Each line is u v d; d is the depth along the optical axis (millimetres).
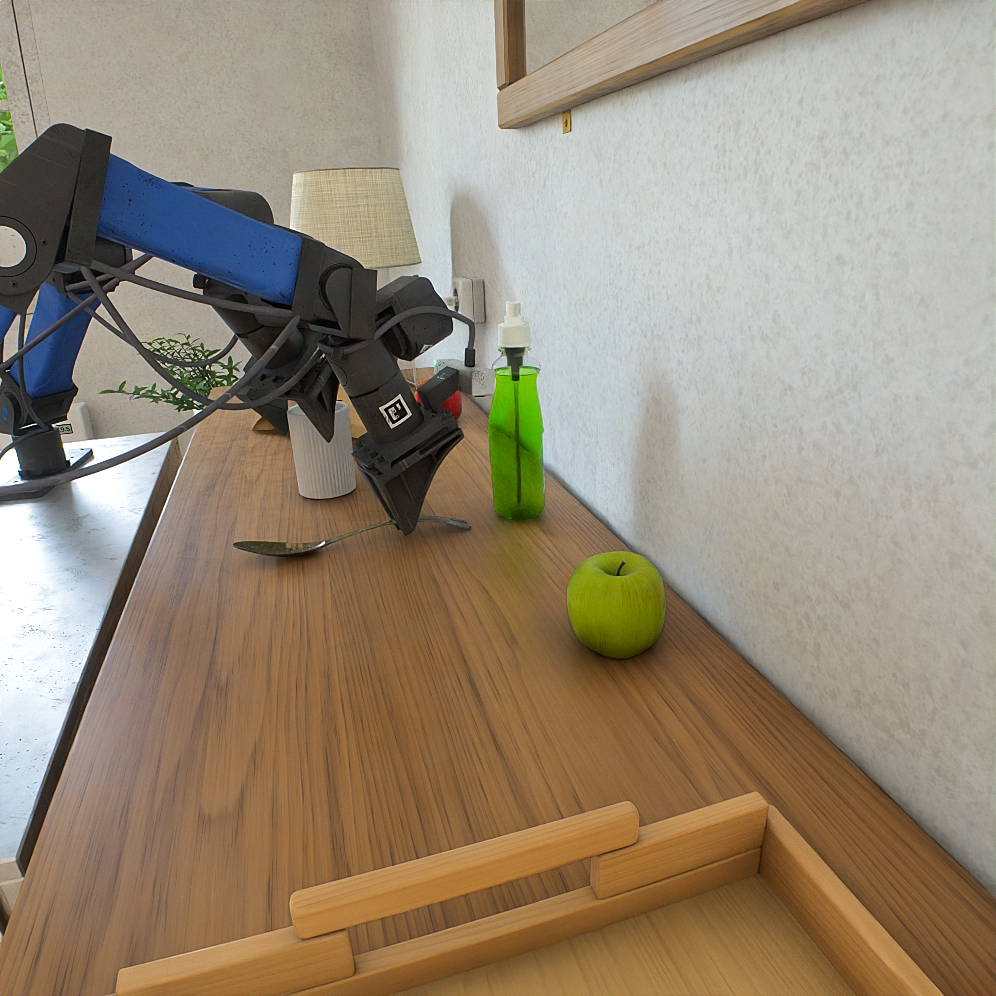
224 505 874
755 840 345
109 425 2215
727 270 529
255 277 584
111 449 1145
